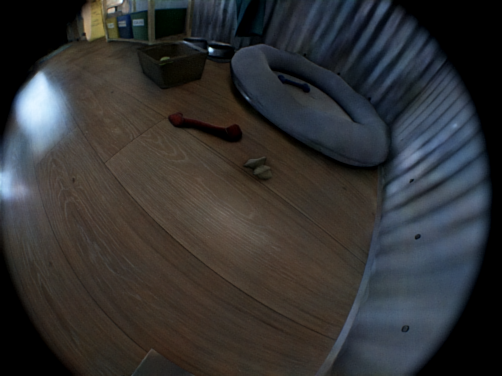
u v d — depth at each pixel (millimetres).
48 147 283
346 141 394
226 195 362
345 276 335
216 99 514
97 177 303
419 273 183
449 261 125
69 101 384
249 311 265
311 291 304
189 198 339
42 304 125
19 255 135
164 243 287
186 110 458
